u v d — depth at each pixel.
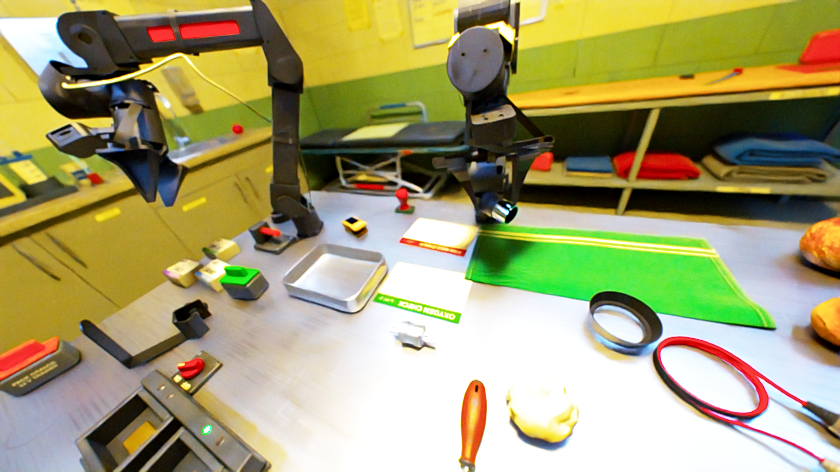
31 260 1.090
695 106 1.631
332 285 0.465
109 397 0.355
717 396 0.249
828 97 1.394
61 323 1.182
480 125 0.273
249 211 1.882
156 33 0.379
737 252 0.384
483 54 0.267
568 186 2.236
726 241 0.404
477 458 0.240
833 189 1.271
